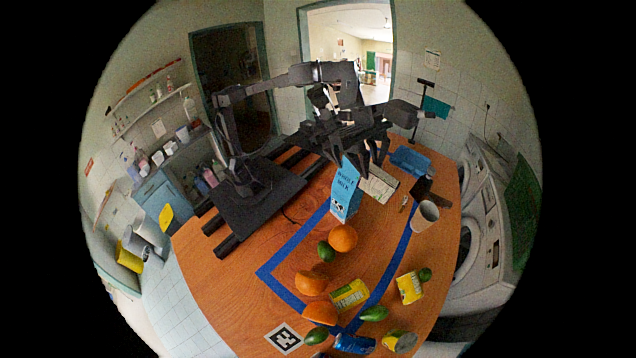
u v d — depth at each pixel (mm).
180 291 760
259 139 2684
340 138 217
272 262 449
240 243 498
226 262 439
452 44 394
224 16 799
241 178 553
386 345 169
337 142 229
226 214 547
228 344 193
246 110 3096
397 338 158
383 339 202
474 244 303
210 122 1561
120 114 413
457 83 620
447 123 925
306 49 1428
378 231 502
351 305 285
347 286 331
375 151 298
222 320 267
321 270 423
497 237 171
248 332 251
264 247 491
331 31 4156
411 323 219
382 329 238
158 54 494
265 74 1905
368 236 493
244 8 882
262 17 1178
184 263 405
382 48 5686
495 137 514
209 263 427
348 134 213
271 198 599
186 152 1416
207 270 404
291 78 215
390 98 1209
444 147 1074
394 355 137
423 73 819
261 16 1154
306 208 608
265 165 759
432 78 786
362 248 464
